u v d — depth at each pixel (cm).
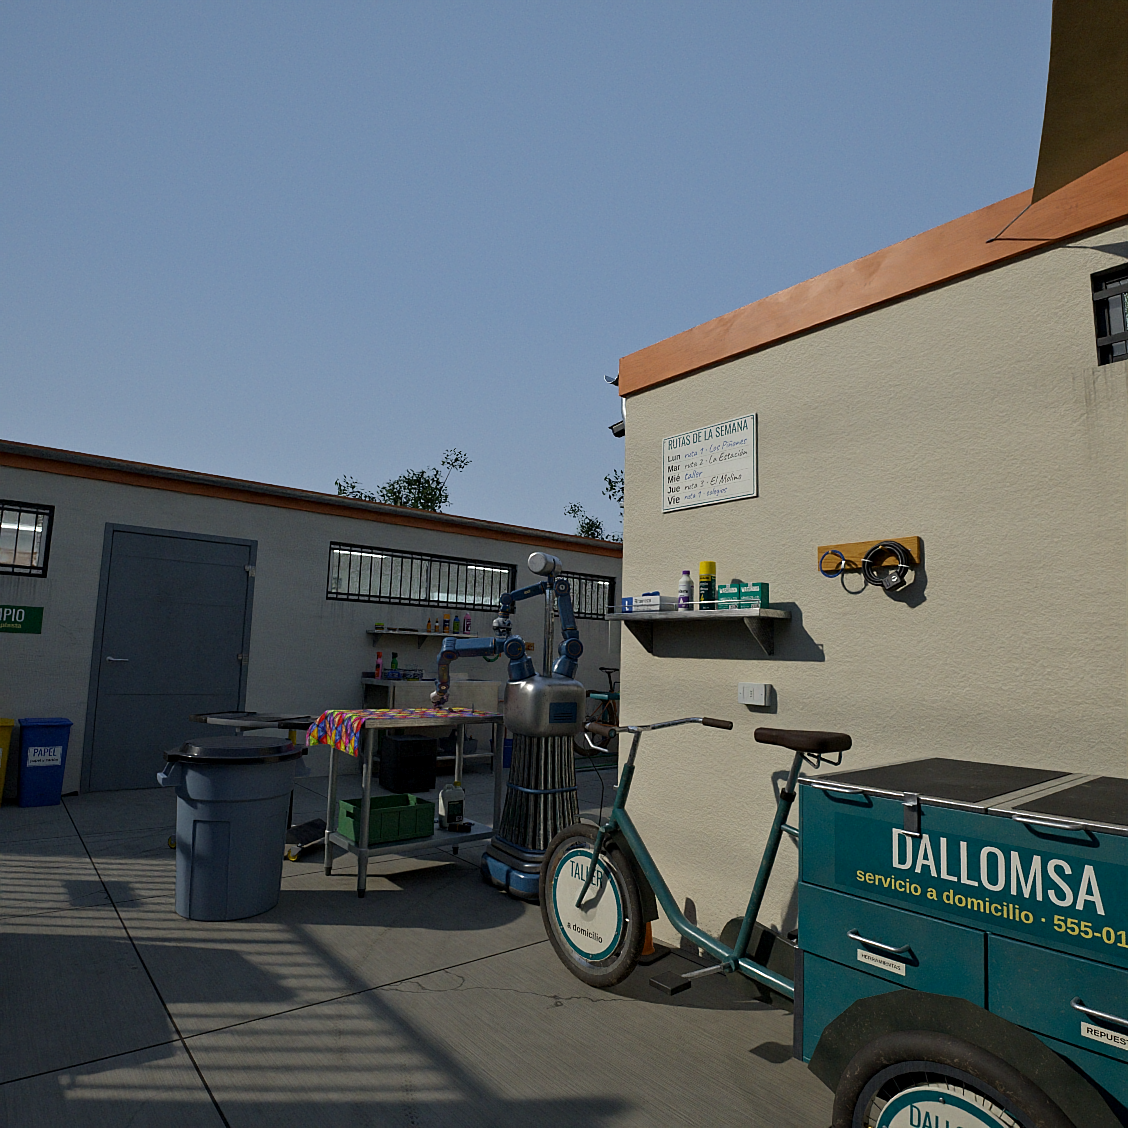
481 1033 218.0
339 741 356.7
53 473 539.1
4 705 509.2
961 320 227.0
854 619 246.0
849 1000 147.1
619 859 246.3
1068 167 183.2
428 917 314.5
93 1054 195.2
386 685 643.8
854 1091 135.8
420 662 727.7
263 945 276.7
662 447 323.7
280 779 317.1
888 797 145.4
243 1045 205.0
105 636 553.8
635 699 322.5
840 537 253.1
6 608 514.0
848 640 246.9
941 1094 124.4
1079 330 200.6
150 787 565.7
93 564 552.1
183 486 595.8
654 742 311.2
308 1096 182.4
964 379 224.7
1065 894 119.9
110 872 354.9
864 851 148.2
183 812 304.9
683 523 310.8
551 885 275.7
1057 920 120.3
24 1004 219.9
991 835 130.0
